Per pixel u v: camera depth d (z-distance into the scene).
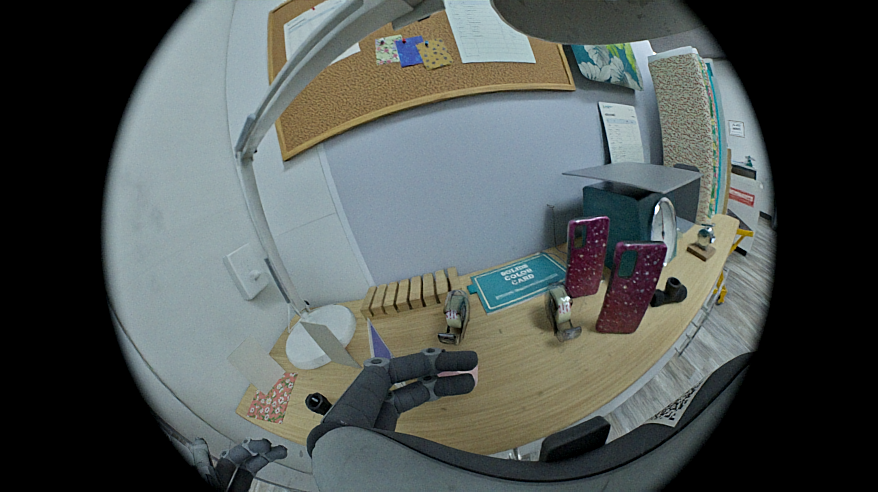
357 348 0.315
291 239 0.416
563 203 0.436
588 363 0.172
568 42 0.067
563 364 0.190
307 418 0.168
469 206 0.423
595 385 0.140
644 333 0.156
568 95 0.336
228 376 0.172
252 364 0.196
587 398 0.131
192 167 0.182
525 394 0.173
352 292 0.481
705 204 0.198
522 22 0.060
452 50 0.289
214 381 0.132
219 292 0.237
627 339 0.168
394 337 0.329
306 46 0.067
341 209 0.403
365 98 0.316
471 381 0.093
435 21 0.257
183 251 0.159
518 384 0.190
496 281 0.402
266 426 0.131
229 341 0.219
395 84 0.311
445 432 0.153
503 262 0.481
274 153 0.337
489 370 0.224
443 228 0.437
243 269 0.305
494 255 0.471
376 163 0.376
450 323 0.286
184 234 0.165
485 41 0.280
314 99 0.300
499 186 0.412
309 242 0.423
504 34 0.271
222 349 0.191
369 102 0.320
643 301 0.148
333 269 0.454
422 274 0.475
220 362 0.171
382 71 0.297
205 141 0.210
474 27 0.265
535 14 0.058
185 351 0.098
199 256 0.201
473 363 0.098
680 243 0.242
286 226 0.403
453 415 0.173
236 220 0.331
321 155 0.356
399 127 0.354
